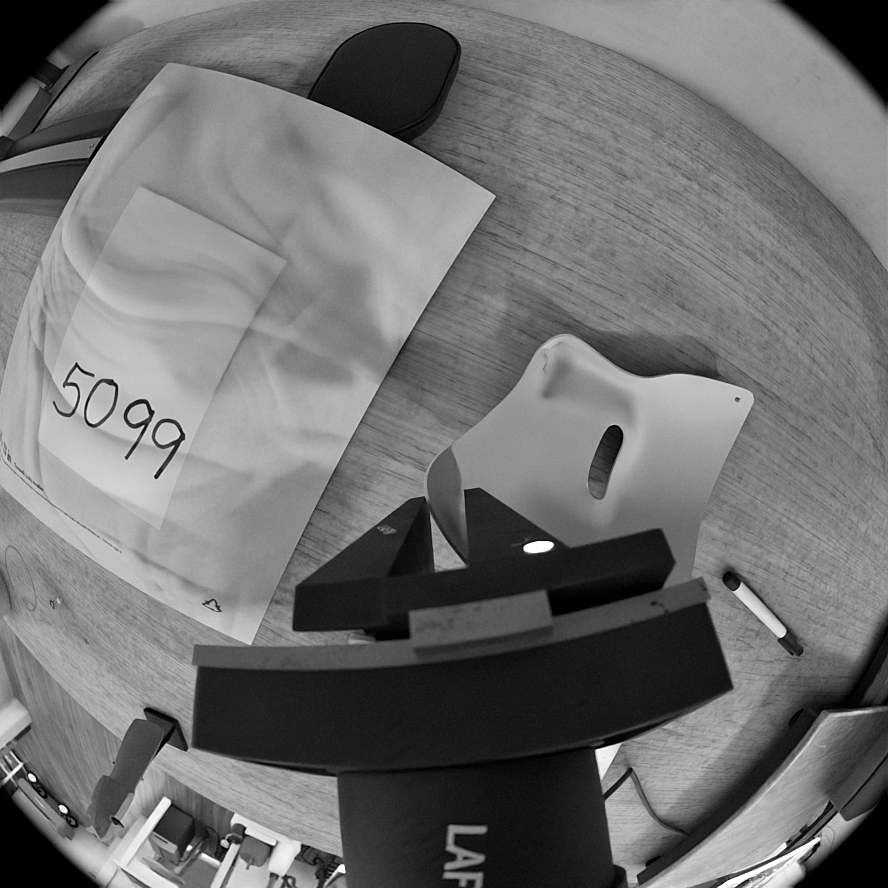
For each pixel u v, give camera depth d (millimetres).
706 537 232
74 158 144
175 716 259
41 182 153
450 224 206
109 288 156
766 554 232
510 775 54
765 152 201
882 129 79
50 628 260
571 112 208
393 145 190
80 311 154
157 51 199
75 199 146
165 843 1025
